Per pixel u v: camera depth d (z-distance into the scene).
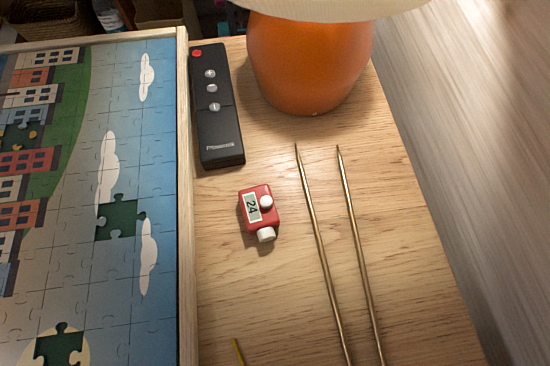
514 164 0.222
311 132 0.305
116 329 0.222
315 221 0.260
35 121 0.305
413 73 0.339
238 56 0.351
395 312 0.234
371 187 0.279
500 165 0.235
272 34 0.229
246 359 0.222
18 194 0.270
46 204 0.265
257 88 0.330
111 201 0.266
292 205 0.272
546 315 0.213
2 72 0.332
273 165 0.290
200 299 0.240
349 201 0.267
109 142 0.292
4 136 0.299
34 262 0.244
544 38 0.187
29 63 0.337
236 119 0.289
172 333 0.221
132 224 0.259
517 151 0.218
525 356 0.236
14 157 0.286
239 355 0.220
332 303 0.233
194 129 0.309
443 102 0.293
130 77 0.327
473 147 0.261
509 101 0.219
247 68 0.343
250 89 0.330
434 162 0.322
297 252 0.254
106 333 0.221
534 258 0.216
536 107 0.199
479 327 0.286
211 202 0.274
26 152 0.288
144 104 0.311
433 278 0.244
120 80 0.325
